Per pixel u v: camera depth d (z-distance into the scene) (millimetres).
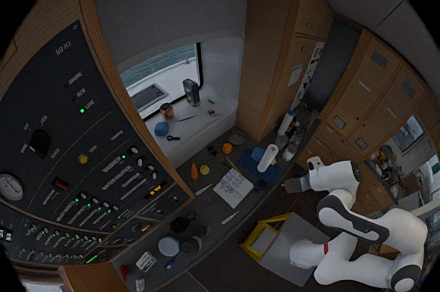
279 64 500
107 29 169
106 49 101
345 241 307
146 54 311
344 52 837
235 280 1127
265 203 1646
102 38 85
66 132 116
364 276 136
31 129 53
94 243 295
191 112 932
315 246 447
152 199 442
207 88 1042
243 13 398
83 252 255
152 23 248
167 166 388
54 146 103
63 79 74
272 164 894
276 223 1500
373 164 906
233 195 800
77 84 97
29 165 59
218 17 362
